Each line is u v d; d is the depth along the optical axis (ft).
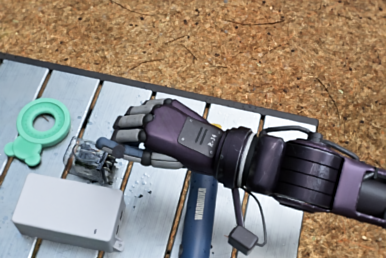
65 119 2.335
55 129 2.316
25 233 2.088
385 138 5.213
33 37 5.711
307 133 1.824
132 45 5.691
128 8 5.951
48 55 5.596
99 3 5.977
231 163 1.770
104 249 2.063
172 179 2.250
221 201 2.207
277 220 2.173
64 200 2.046
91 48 5.657
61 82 2.478
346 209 1.766
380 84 5.536
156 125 1.818
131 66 5.554
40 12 5.890
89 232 1.986
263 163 1.755
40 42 5.680
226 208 2.193
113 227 2.003
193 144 1.814
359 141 5.187
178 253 2.003
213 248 2.107
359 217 1.794
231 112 2.424
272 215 2.183
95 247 2.063
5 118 2.373
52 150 2.301
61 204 2.038
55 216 2.013
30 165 2.237
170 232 2.137
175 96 2.458
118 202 2.050
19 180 2.226
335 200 1.756
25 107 2.359
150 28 5.815
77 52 5.625
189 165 1.830
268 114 2.421
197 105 2.437
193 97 2.455
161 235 2.127
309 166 1.716
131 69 5.531
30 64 2.523
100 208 2.035
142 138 1.809
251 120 2.406
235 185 1.825
